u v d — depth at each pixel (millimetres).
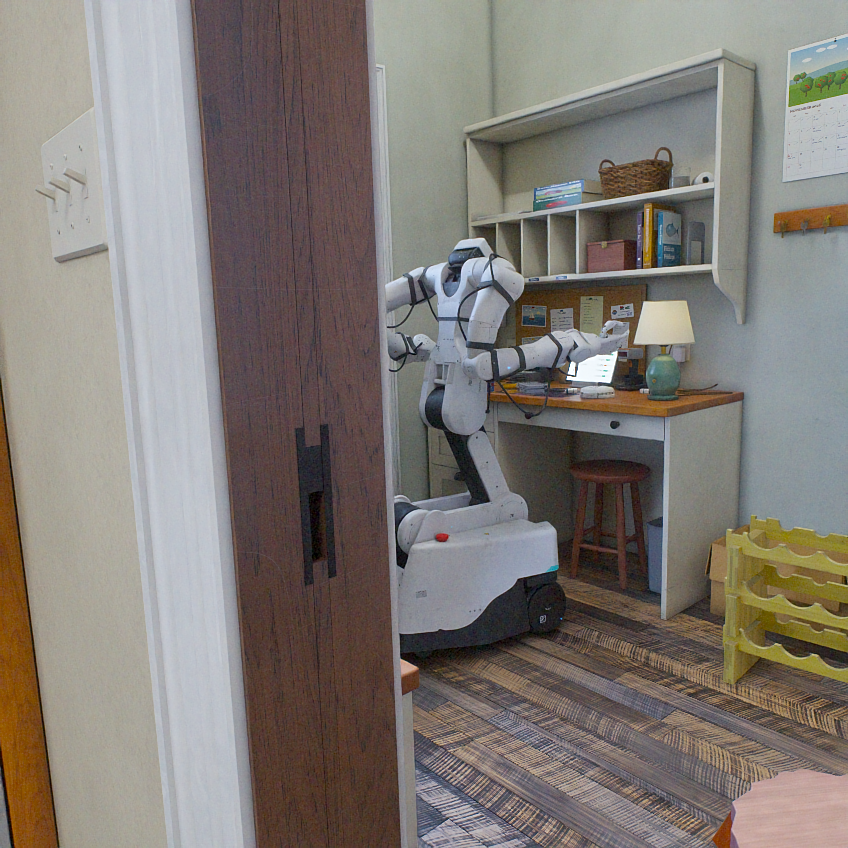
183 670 552
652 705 1979
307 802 556
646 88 2648
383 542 582
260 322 490
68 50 618
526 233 3173
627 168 2753
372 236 546
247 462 493
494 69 3450
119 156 498
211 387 476
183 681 554
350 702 575
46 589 947
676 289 2894
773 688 2045
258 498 502
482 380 2351
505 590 2287
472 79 3377
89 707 855
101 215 595
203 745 546
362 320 547
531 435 3152
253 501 499
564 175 3214
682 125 2777
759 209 2612
